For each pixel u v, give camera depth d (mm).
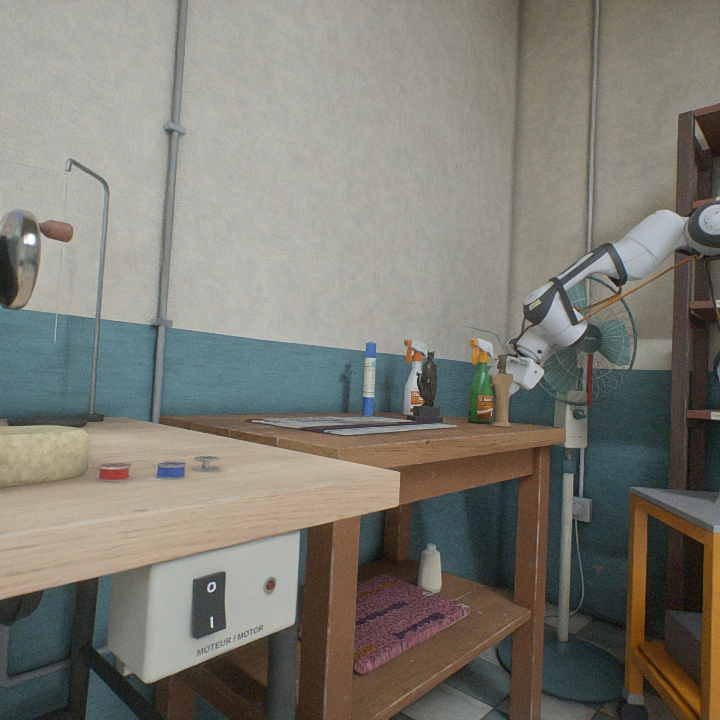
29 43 929
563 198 2174
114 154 1040
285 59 1361
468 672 1554
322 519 478
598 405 2026
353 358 1564
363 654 1016
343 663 790
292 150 1381
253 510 421
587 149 2121
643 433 1913
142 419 1086
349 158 1544
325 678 765
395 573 1512
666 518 1190
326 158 1474
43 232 615
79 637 902
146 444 670
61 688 977
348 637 798
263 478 489
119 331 1051
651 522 1876
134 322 1073
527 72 2324
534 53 2307
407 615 1201
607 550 1969
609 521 1971
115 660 1050
